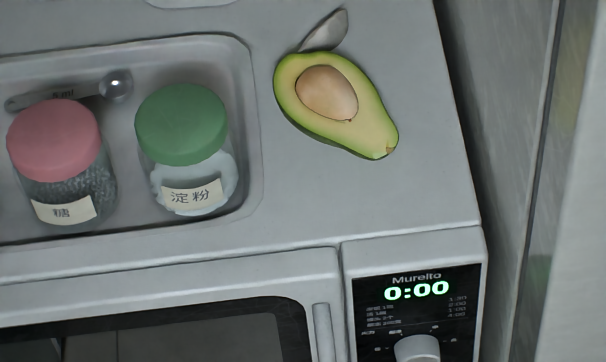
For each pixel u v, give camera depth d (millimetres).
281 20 1104
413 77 1057
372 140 987
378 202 986
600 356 867
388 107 1040
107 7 1127
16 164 926
